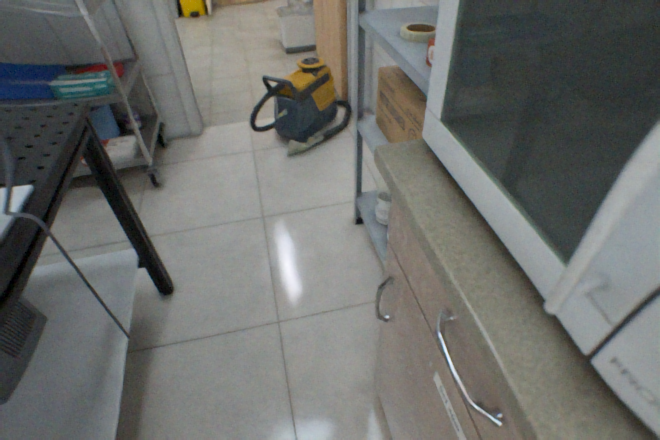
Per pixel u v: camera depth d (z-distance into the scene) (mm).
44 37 1879
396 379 855
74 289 1246
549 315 357
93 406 965
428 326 585
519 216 369
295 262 1612
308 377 1253
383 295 830
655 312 244
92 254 1689
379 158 563
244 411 1181
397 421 924
